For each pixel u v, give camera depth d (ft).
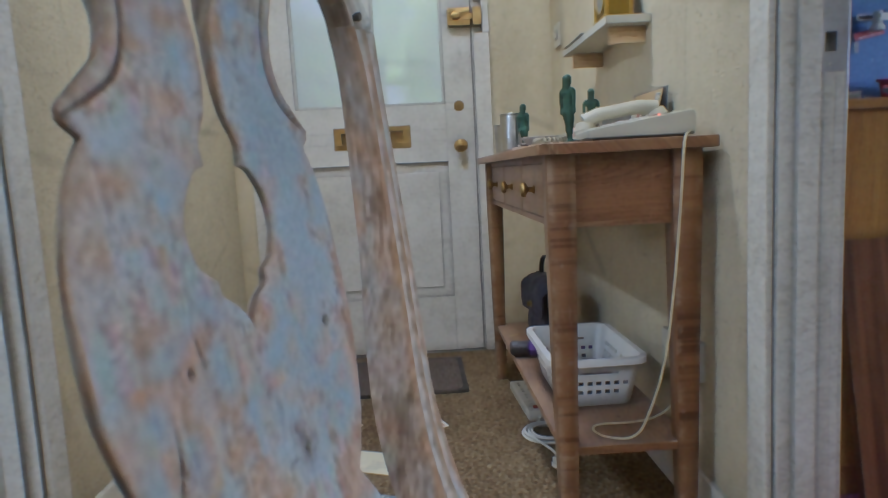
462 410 6.586
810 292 3.323
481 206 8.475
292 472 1.084
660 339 5.040
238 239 8.327
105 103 0.846
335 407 1.252
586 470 5.169
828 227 3.327
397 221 1.725
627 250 5.713
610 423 4.441
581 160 3.908
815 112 3.214
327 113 8.305
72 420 4.261
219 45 1.075
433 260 8.615
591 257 6.926
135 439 0.813
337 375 1.285
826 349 3.404
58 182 4.248
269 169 1.181
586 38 5.399
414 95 8.387
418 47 8.318
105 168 0.835
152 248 0.892
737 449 3.891
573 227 3.902
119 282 0.832
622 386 4.760
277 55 8.194
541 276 6.683
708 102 4.007
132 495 0.799
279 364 1.117
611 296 6.275
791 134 3.261
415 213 8.530
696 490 4.166
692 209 3.920
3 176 3.699
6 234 3.717
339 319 1.338
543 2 8.245
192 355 0.932
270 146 1.192
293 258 1.217
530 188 4.564
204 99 7.297
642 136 3.873
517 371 7.753
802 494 3.452
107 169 0.838
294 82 8.264
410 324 1.695
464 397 6.959
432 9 8.270
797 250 3.294
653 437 4.213
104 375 0.789
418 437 1.600
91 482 4.458
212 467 0.923
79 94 0.807
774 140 3.298
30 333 3.822
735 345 3.835
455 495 1.613
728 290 3.881
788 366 3.406
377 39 8.284
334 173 8.445
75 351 0.770
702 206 3.920
